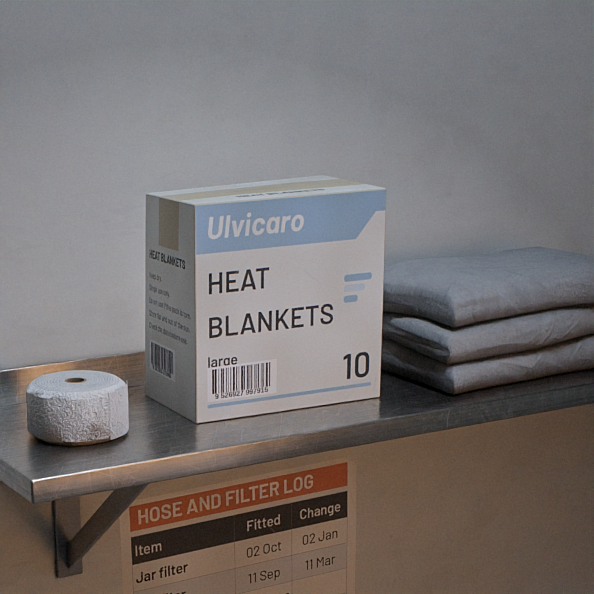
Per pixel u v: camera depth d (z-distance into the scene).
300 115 1.545
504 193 1.695
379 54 1.567
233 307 1.388
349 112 1.571
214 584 1.671
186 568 1.647
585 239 1.770
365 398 1.480
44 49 1.400
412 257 1.663
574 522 1.900
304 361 1.437
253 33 1.494
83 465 1.298
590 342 1.556
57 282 1.476
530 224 1.726
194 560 1.648
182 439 1.365
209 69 1.483
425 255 1.671
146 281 1.468
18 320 1.469
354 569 1.756
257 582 1.697
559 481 1.867
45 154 1.431
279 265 1.394
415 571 1.802
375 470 1.729
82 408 1.334
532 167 1.703
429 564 1.809
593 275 1.528
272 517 1.680
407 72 1.589
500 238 1.712
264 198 1.368
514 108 1.667
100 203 1.472
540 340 1.513
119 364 1.529
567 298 1.519
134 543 1.606
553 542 1.894
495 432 1.795
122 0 1.421
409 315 1.527
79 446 1.351
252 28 1.491
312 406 1.457
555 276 1.516
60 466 1.296
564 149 1.716
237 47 1.490
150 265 1.453
